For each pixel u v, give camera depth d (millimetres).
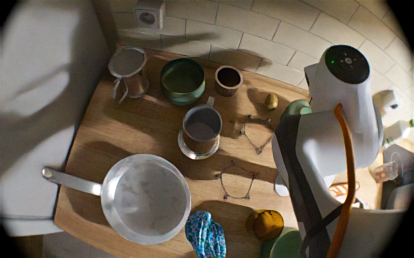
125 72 460
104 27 551
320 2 313
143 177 490
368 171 549
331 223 115
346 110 215
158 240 389
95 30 486
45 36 297
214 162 526
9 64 218
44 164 394
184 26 498
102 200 394
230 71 581
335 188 496
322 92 254
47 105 376
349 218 106
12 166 269
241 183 512
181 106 574
